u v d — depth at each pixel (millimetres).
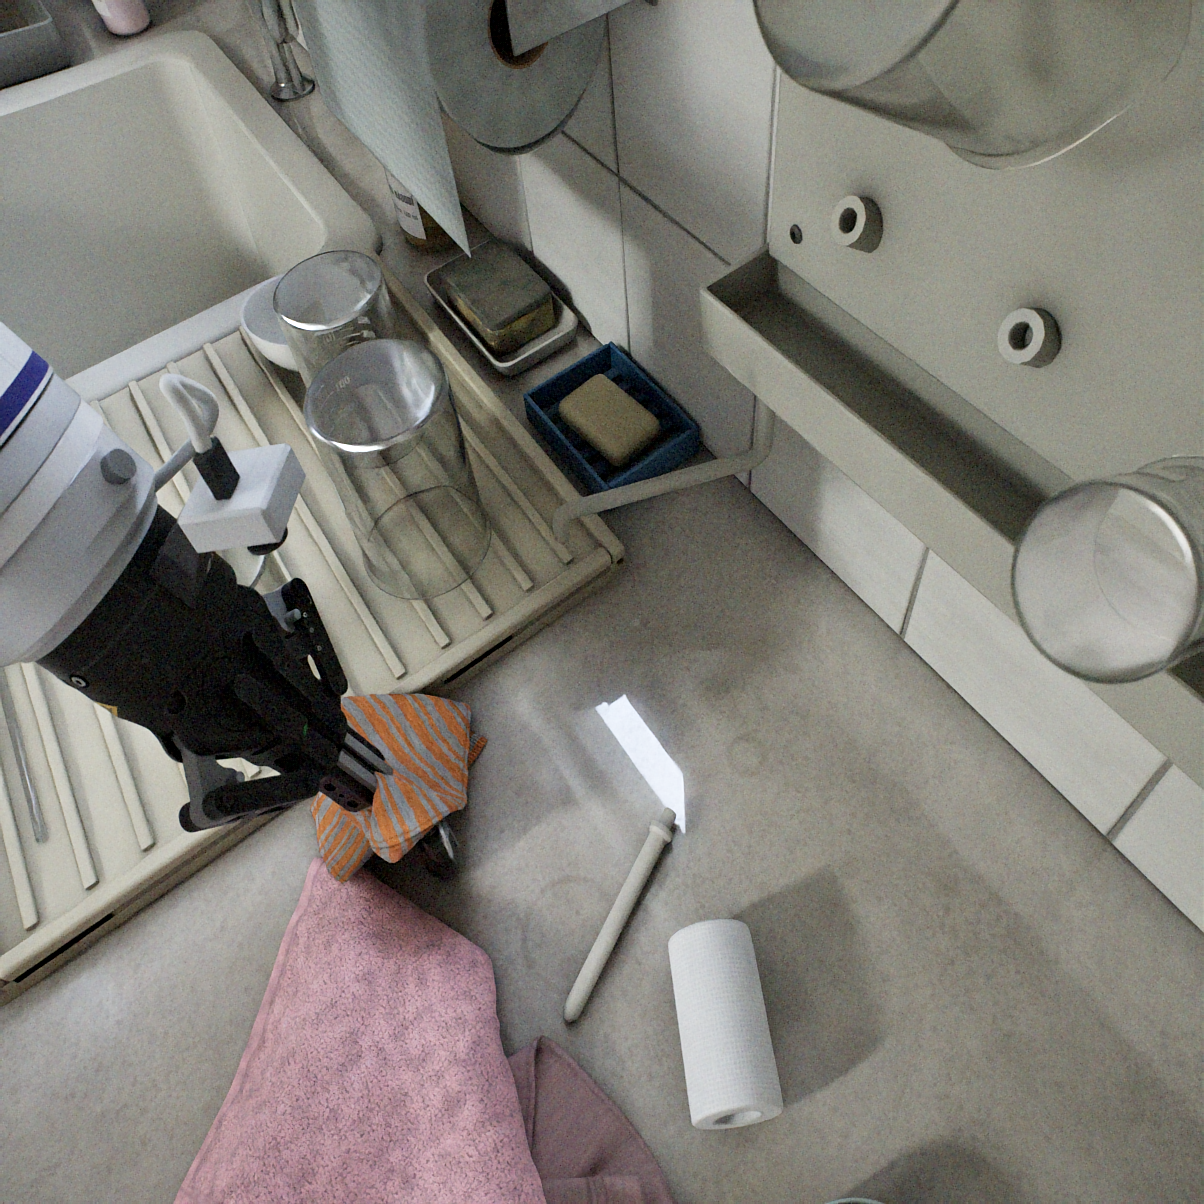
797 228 452
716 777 529
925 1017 449
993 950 463
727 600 599
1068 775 490
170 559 348
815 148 418
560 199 698
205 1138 446
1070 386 357
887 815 507
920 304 406
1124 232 310
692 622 591
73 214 1152
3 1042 485
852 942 471
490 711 568
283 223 1033
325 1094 420
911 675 555
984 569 378
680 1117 435
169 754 384
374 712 539
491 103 486
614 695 566
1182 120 280
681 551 625
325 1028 437
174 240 1238
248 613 424
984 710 528
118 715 377
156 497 374
